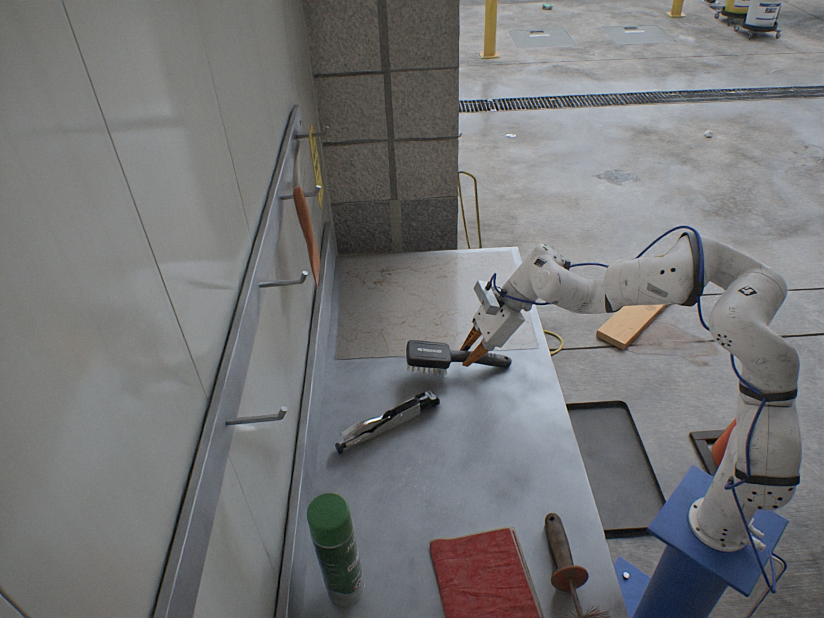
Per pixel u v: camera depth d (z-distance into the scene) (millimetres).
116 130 486
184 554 536
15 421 340
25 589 338
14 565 330
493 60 5725
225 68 806
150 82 557
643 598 1559
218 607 661
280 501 997
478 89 5176
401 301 1639
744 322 926
